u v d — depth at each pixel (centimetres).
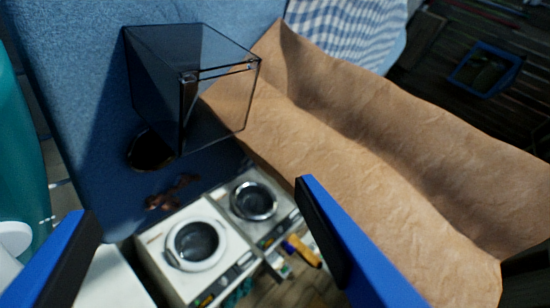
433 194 23.7
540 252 205.8
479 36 374.1
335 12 42.8
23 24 16.2
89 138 24.3
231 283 177.6
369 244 5.3
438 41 408.0
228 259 189.5
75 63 19.5
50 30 17.2
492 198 21.5
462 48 391.8
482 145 22.7
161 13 21.9
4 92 14.1
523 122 378.2
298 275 258.3
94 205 30.3
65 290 5.2
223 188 236.0
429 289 19.8
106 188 30.0
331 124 28.5
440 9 391.4
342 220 6.0
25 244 18.9
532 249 237.6
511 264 221.2
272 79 32.2
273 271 203.6
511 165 21.5
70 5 17.2
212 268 181.8
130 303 153.0
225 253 192.2
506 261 226.3
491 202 21.5
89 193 28.6
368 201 23.2
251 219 216.4
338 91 28.4
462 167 22.7
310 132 27.8
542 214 20.3
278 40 33.0
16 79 16.6
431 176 23.8
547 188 20.4
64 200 132.0
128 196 33.7
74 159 24.7
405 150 24.8
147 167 30.1
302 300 241.6
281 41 33.1
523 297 205.0
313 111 29.6
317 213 6.4
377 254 5.1
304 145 27.1
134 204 35.7
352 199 23.4
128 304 152.4
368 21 55.6
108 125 25.0
